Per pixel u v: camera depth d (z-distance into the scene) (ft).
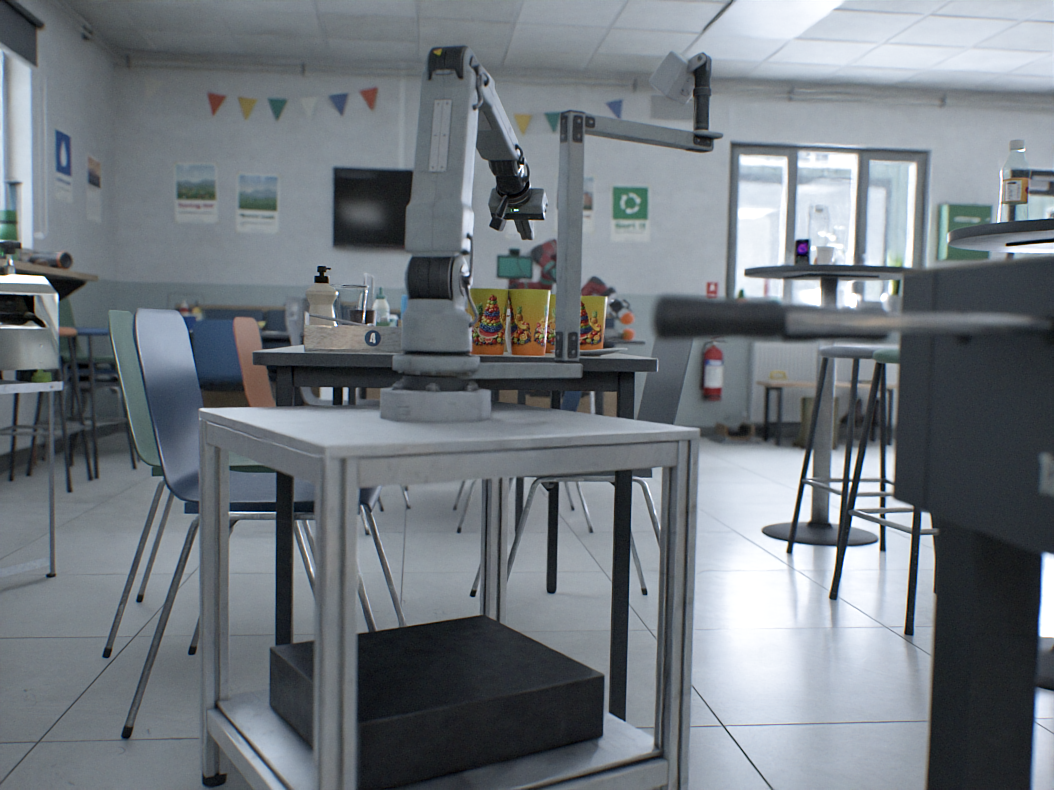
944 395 3.481
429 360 5.071
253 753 5.053
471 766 4.838
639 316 25.185
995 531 3.165
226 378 20.110
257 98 23.821
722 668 7.902
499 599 6.602
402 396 5.063
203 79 23.659
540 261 21.317
